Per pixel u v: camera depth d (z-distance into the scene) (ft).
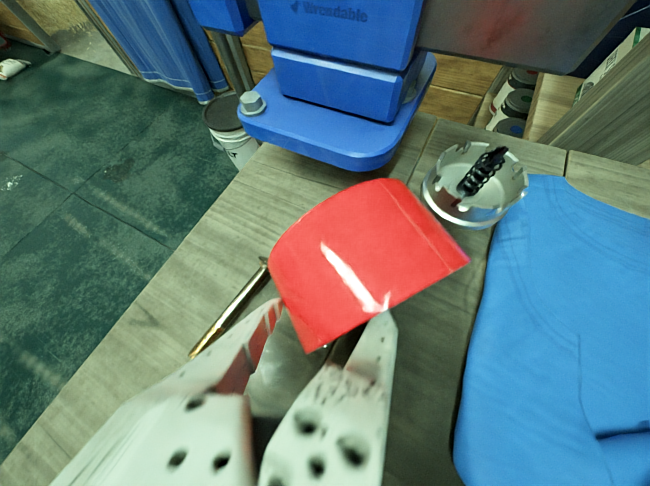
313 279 0.306
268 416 0.166
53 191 4.918
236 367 0.251
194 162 4.950
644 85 0.632
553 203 0.662
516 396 0.463
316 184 0.767
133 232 4.314
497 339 0.500
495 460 0.404
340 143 0.508
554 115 1.072
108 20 4.119
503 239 0.592
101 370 0.576
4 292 3.999
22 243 4.409
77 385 0.566
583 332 0.522
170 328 0.607
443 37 0.382
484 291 0.557
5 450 3.024
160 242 4.175
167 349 0.585
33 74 7.055
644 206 0.645
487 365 0.483
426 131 0.828
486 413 0.443
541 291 0.565
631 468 0.387
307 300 0.313
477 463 0.407
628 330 0.517
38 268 4.148
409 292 0.258
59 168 5.205
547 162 0.733
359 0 0.351
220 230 0.721
